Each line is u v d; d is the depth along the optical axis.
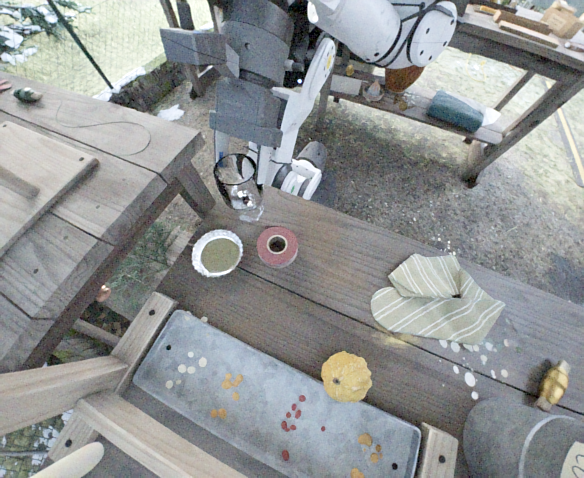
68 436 0.233
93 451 0.127
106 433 0.194
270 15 0.191
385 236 0.399
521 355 0.310
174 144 0.359
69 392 0.193
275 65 0.222
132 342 0.286
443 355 0.310
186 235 0.950
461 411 0.277
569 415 0.271
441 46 0.283
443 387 0.290
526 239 1.215
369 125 1.640
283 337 0.317
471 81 2.030
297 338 0.317
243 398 0.277
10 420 0.143
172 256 0.903
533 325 0.330
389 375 0.297
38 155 0.328
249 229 0.398
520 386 0.290
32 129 0.375
